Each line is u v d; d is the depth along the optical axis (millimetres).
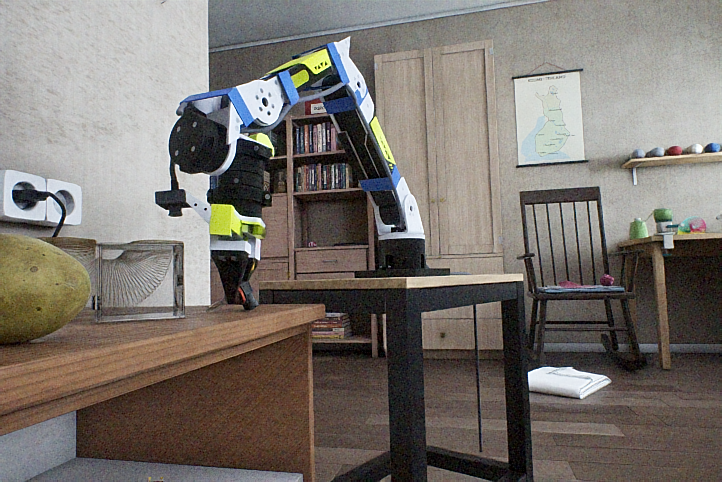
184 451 714
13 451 658
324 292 777
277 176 3751
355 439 1644
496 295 934
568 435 1623
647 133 3269
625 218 3271
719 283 3117
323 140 3519
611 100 3334
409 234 925
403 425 673
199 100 596
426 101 3237
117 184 885
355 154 868
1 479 640
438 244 3164
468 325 3089
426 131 3232
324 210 3786
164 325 409
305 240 3765
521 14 3513
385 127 3301
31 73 720
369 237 3349
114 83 889
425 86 3245
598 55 3371
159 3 1031
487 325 3061
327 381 2578
